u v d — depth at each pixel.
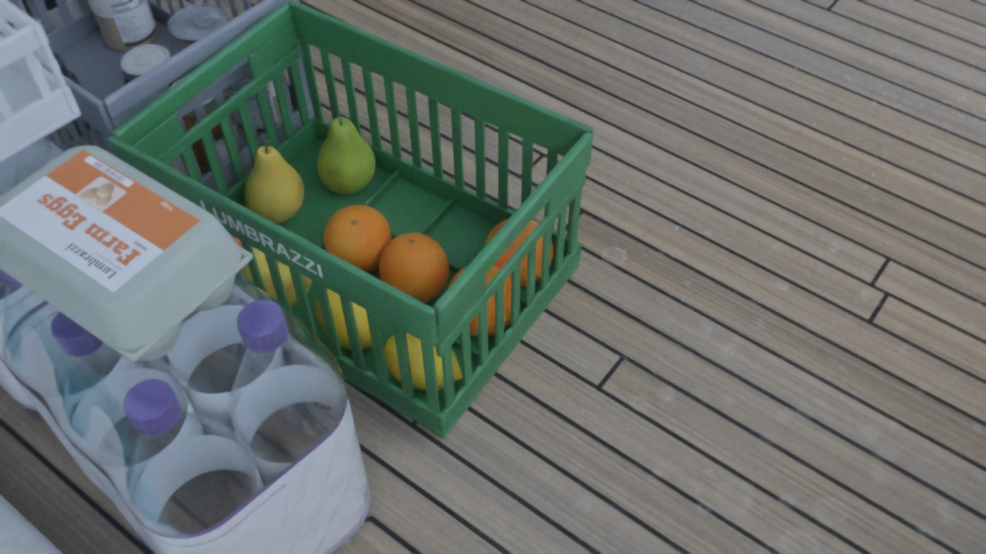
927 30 1.358
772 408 0.967
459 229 1.112
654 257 1.094
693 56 1.324
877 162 1.190
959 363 1.000
